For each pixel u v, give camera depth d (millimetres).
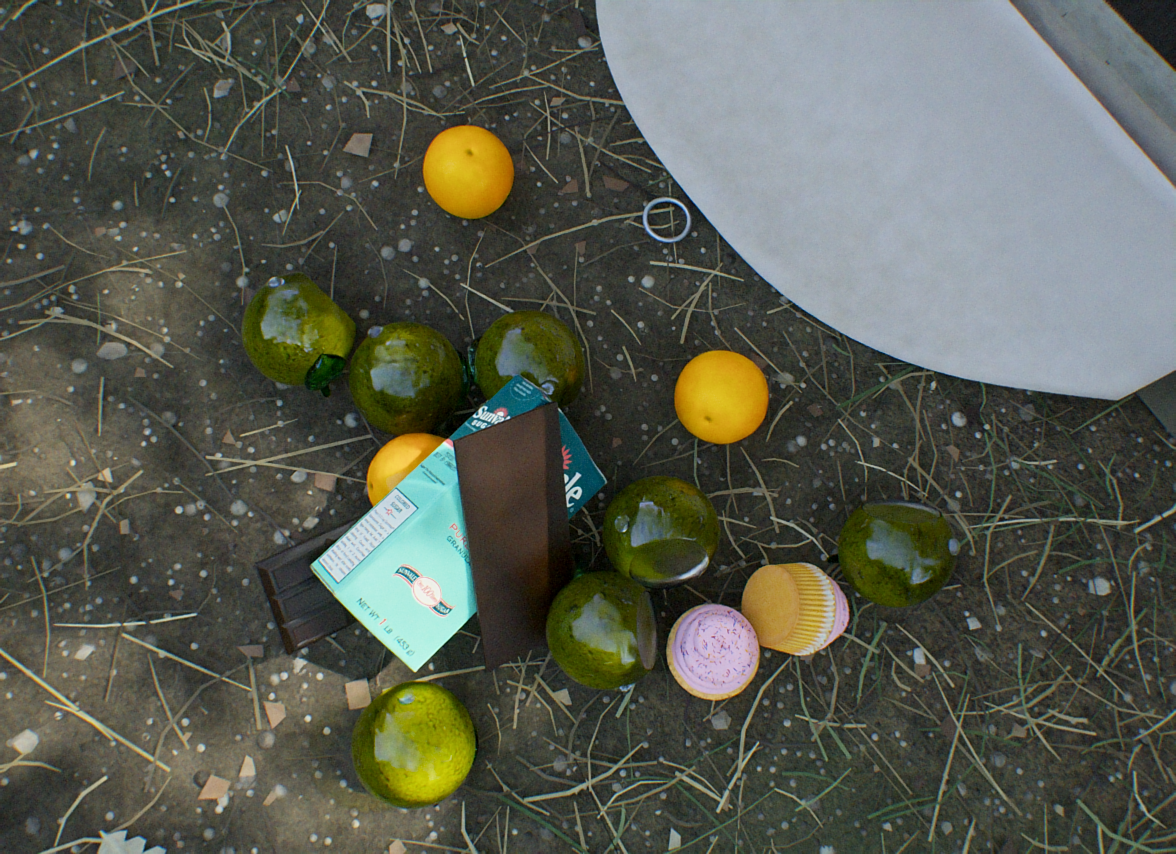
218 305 781
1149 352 731
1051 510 802
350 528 668
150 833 693
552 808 720
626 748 734
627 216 822
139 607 726
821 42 813
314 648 731
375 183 814
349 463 762
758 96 840
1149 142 689
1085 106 683
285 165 811
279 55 829
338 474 757
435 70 839
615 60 850
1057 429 819
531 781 723
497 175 762
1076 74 699
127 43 823
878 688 757
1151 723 772
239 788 705
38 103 801
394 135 825
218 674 721
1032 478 807
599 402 789
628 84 846
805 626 703
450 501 651
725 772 736
